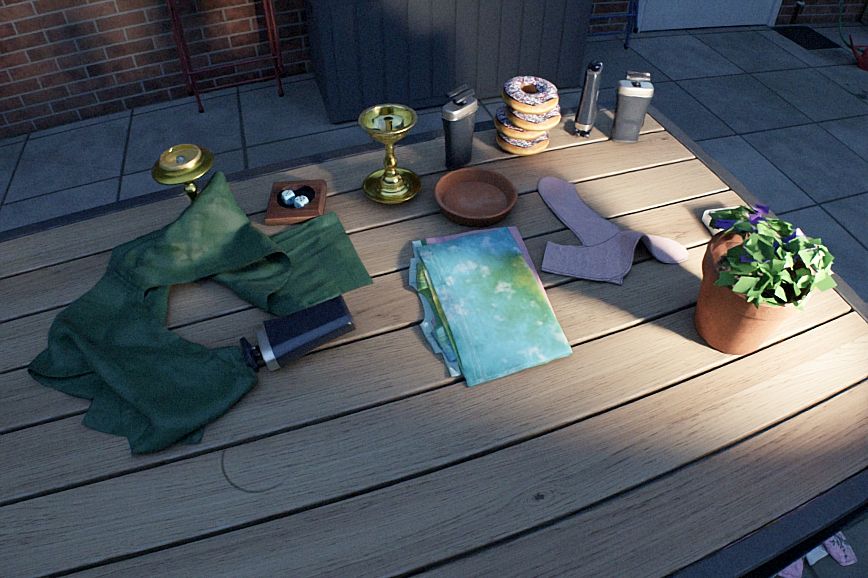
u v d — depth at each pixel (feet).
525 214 2.758
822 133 8.005
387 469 1.866
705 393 2.066
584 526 1.730
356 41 6.967
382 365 2.153
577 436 1.952
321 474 1.846
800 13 11.073
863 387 2.071
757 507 1.753
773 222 2.114
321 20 6.630
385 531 1.716
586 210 2.765
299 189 2.820
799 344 2.222
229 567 1.615
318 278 2.446
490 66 7.831
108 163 7.219
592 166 3.042
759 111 8.366
